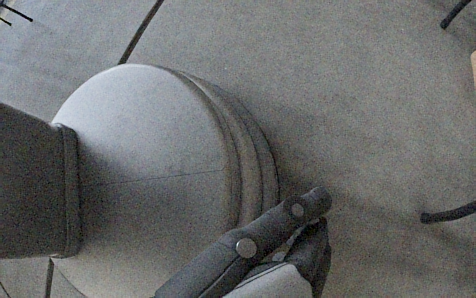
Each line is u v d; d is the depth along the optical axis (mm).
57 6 1200
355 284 522
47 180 371
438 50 579
